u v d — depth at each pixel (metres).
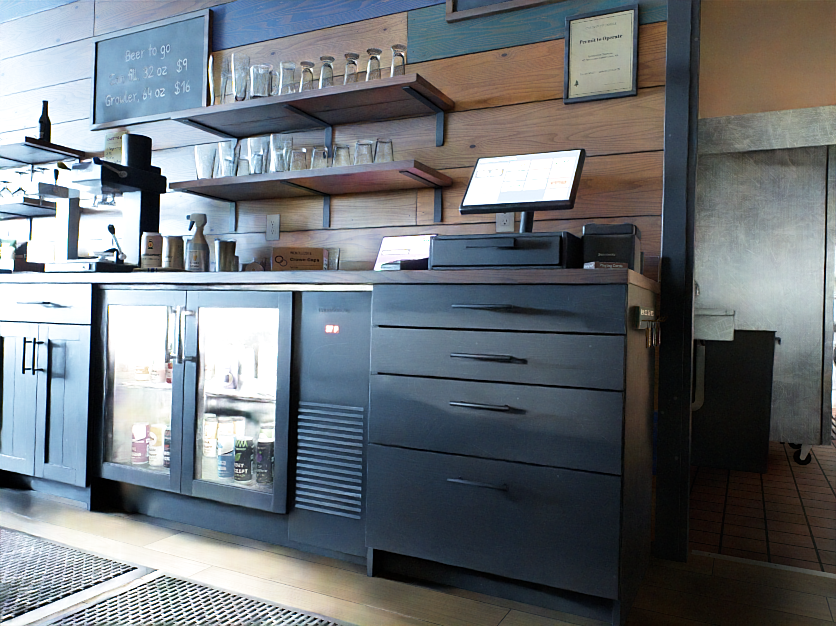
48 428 2.620
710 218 3.868
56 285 2.603
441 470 1.833
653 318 1.920
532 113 2.403
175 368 2.329
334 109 2.584
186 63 3.165
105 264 2.623
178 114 2.756
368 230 2.709
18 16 3.810
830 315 3.589
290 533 2.100
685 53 2.163
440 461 1.835
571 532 1.666
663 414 2.172
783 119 3.708
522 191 1.984
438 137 2.565
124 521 2.403
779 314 3.698
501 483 1.753
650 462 2.094
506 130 2.447
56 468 2.582
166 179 2.965
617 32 2.255
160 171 2.982
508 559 1.740
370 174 2.374
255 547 2.173
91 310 2.510
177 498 2.408
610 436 1.627
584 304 1.662
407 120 2.637
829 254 3.597
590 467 1.648
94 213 3.479
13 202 3.256
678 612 1.770
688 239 2.153
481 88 2.497
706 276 3.872
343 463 2.014
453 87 2.549
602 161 2.286
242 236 3.014
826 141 3.612
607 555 1.625
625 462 1.649
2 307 2.760
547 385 1.753
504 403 1.753
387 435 1.913
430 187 2.585
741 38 4.343
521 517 1.726
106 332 2.496
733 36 4.316
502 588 1.829
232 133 2.973
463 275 1.798
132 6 3.378
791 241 3.678
